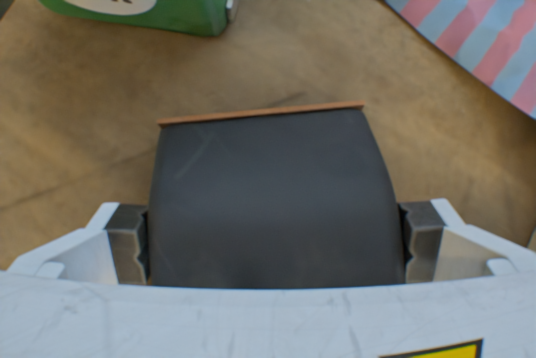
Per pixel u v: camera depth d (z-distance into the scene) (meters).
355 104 0.133
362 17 0.158
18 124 0.151
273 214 0.107
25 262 0.087
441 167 0.145
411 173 0.145
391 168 0.145
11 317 0.059
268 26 0.157
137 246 0.105
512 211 0.141
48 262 0.087
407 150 0.146
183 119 0.133
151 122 0.150
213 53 0.155
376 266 0.103
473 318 0.058
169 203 0.110
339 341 0.057
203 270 0.104
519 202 0.141
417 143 0.147
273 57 0.155
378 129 0.148
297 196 0.109
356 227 0.106
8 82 0.155
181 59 0.155
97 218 0.109
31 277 0.072
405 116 0.149
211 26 0.145
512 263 0.081
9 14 0.162
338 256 0.104
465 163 0.145
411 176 0.144
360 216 0.106
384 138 0.147
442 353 0.052
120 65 0.155
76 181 0.146
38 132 0.150
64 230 0.142
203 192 0.111
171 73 0.154
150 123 0.150
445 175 0.144
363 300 0.065
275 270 0.104
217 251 0.105
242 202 0.109
